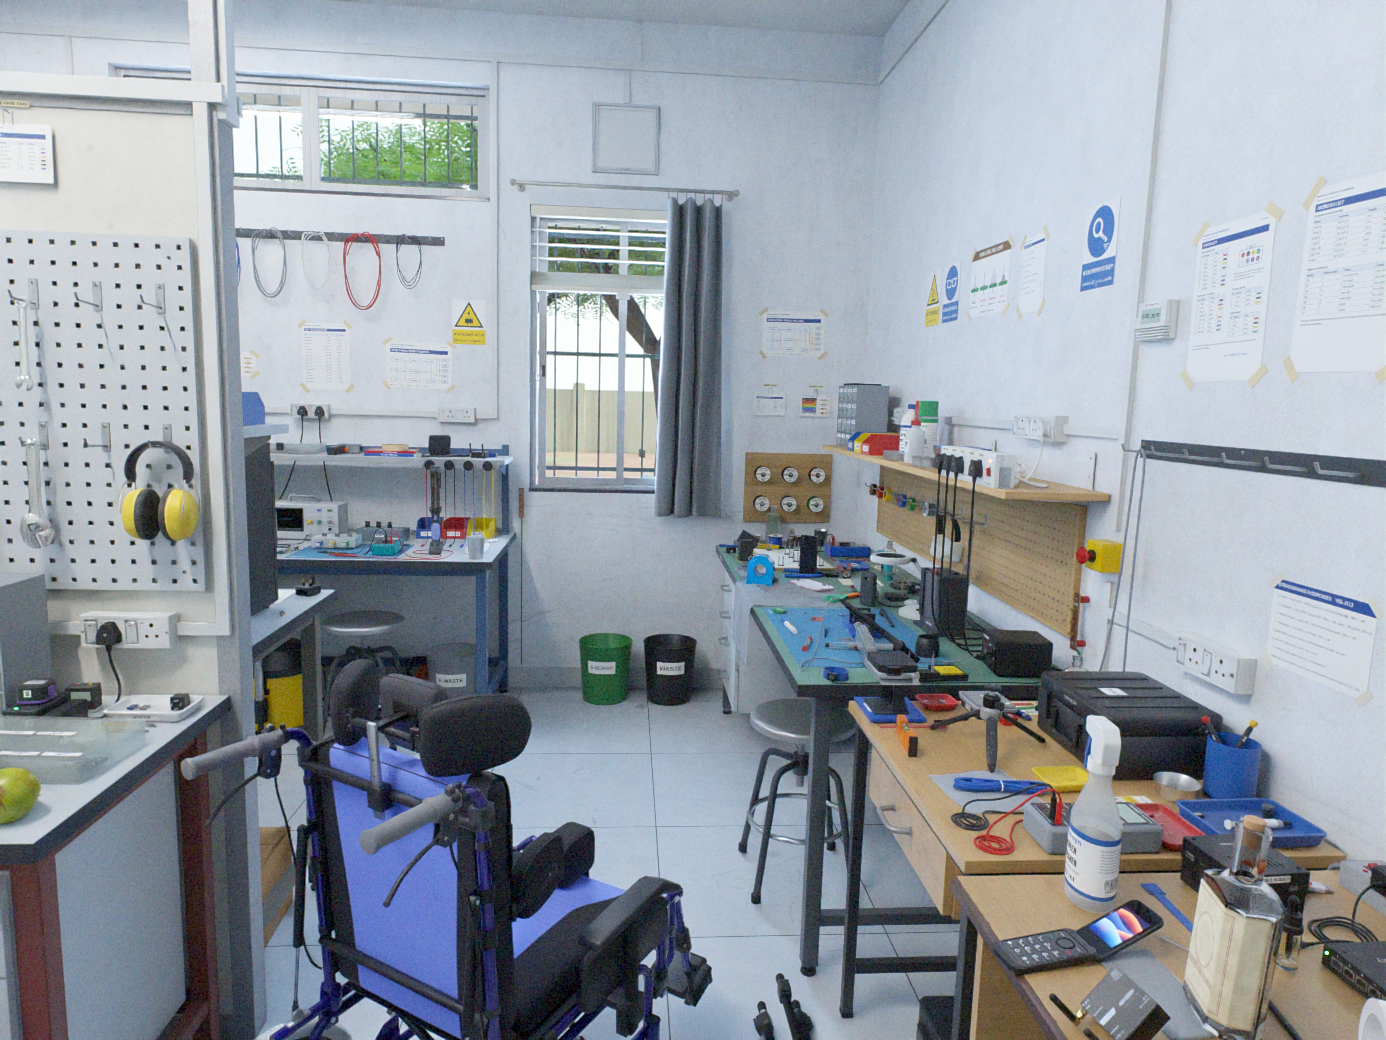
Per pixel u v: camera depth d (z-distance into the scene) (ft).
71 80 5.258
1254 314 5.151
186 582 5.715
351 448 12.615
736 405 13.526
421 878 4.362
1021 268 8.224
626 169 12.898
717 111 12.916
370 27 12.394
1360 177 4.420
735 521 13.772
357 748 4.540
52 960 4.225
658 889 4.952
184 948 6.113
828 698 6.777
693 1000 6.161
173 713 5.334
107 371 5.501
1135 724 5.116
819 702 6.775
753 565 10.155
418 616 13.582
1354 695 4.399
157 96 5.307
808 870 6.959
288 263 12.734
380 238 12.774
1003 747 5.618
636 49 12.668
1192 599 5.669
